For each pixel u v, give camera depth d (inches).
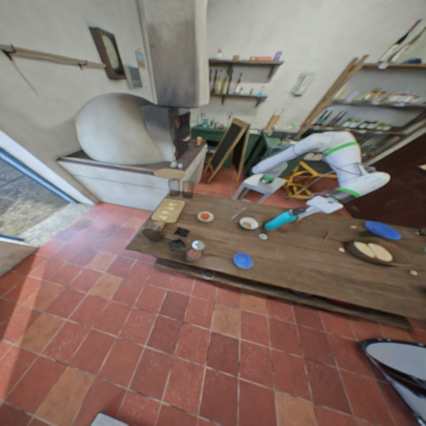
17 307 39.78
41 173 53.53
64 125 48.92
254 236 30.19
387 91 66.05
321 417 28.23
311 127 86.32
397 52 56.06
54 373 31.06
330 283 23.27
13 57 33.99
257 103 79.10
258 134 84.46
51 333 35.97
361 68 61.65
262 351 35.08
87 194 67.54
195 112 93.62
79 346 34.41
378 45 55.60
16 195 78.19
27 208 70.64
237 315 40.51
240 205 38.23
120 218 68.05
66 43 42.30
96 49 50.59
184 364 32.88
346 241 30.22
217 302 42.79
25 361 32.21
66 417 27.04
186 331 37.37
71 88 47.26
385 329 39.48
